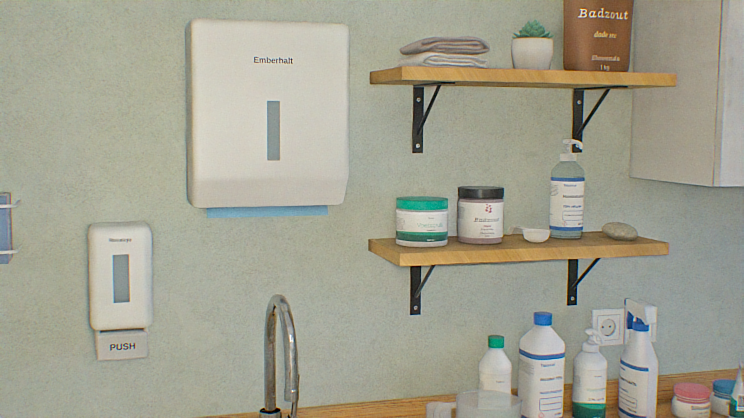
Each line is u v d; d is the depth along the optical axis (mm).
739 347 2091
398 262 1603
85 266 1629
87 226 1623
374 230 1789
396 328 1826
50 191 1598
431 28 1781
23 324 1607
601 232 1920
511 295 1897
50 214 1602
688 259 2023
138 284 1568
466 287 1863
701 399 1883
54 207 1602
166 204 1661
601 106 1915
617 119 1930
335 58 1595
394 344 1828
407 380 1845
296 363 1462
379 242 1733
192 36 1522
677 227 2005
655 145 1854
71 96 1592
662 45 1824
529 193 1885
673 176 1798
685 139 1758
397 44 1764
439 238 1673
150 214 1654
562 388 1799
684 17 1753
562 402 1804
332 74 1597
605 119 1921
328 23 1599
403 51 1694
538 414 1783
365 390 1819
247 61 1549
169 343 1690
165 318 1682
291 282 1749
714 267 2046
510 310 1900
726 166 1666
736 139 1667
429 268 1735
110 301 1556
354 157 1761
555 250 1690
